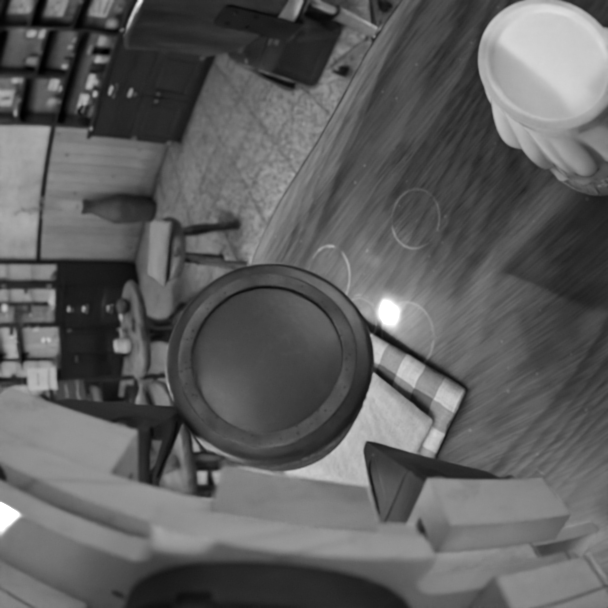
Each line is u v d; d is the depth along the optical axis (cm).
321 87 150.9
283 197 38.8
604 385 15.9
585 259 16.9
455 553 7.6
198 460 156.5
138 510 6.2
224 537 5.1
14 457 6.1
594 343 16.5
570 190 17.3
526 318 20.0
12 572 5.2
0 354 371.4
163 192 315.4
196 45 78.5
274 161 178.7
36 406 8.3
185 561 5.1
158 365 323.4
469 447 22.7
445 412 23.4
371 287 29.7
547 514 8.0
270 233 40.6
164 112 255.1
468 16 20.6
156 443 11.0
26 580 5.2
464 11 20.7
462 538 7.7
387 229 28.3
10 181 255.7
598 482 15.3
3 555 5.2
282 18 73.3
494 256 21.6
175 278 179.7
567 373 17.8
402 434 25.1
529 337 19.8
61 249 333.5
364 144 29.8
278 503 6.1
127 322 231.8
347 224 31.7
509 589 5.0
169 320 236.5
